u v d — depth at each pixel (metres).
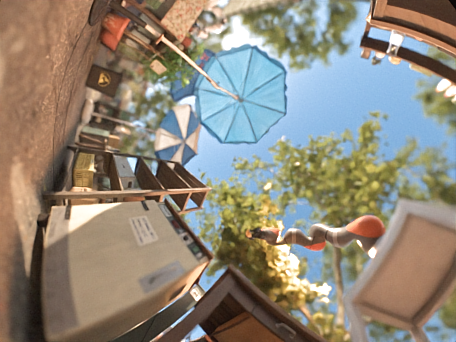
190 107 2.489
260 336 0.373
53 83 0.267
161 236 0.600
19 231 0.144
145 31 1.628
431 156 1.258
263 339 0.361
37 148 0.274
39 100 0.210
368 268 0.233
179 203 1.450
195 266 0.527
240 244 2.087
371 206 1.375
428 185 1.406
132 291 0.304
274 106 1.733
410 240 0.160
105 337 0.221
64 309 0.131
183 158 2.877
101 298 0.227
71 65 0.368
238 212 4.033
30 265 0.154
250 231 0.902
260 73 1.606
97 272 0.287
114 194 0.692
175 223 0.772
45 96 0.242
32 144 0.231
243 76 1.777
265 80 1.642
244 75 1.762
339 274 2.186
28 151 0.210
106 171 1.235
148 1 0.468
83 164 0.775
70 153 0.957
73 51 0.309
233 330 0.460
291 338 0.315
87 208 0.477
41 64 0.141
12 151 0.127
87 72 0.765
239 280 0.562
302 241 0.823
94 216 0.469
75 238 0.327
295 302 1.478
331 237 0.647
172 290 0.460
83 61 0.525
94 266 0.297
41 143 0.303
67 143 0.777
